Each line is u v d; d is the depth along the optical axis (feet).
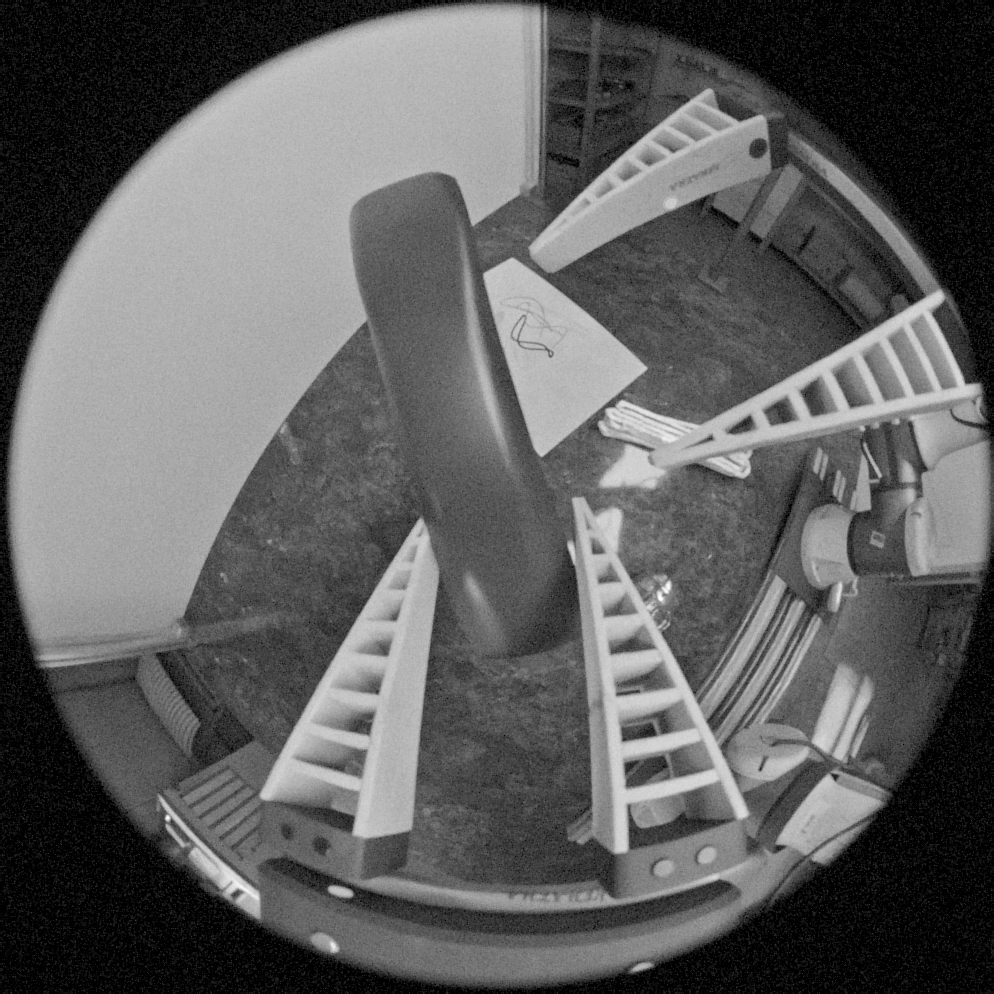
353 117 0.606
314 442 1.497
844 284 3.878
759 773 0.516
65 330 0.261
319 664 1.319
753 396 1.432
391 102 0.636
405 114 0.735
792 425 0.182
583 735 1.216
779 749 0.546
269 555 1.416
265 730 1.255
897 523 0.625
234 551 1.429
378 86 0.525
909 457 0.586
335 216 0.972
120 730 1.891
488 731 1.241
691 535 1.339
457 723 1.253
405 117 0.751
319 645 1.334
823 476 1.241
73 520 0.525
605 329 1.522
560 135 3.732
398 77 0.527
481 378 0.292
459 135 1.023
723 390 1.444
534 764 1.200
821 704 3.469
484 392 0.294
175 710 2.660
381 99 0.596
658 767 1.054
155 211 0.332
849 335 4.689
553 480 1.409
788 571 1.164
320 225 0.950
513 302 1.571
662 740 0.173
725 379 1.453
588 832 1.026
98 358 0.445
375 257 0.285
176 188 0.337
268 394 1.335
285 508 1.450
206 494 1.263
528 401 1.472
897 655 3.301
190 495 1.162
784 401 0.197
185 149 0.246
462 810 1.161
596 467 1.409
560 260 0.327
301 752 0.185
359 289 0.294
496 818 1.145
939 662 2.416
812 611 1.160
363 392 1.526
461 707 1.266
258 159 0.499
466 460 0.307
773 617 1.242
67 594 0.507
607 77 2.709
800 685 3.624
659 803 0.887
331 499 1.444
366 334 1.587
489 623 0.379
